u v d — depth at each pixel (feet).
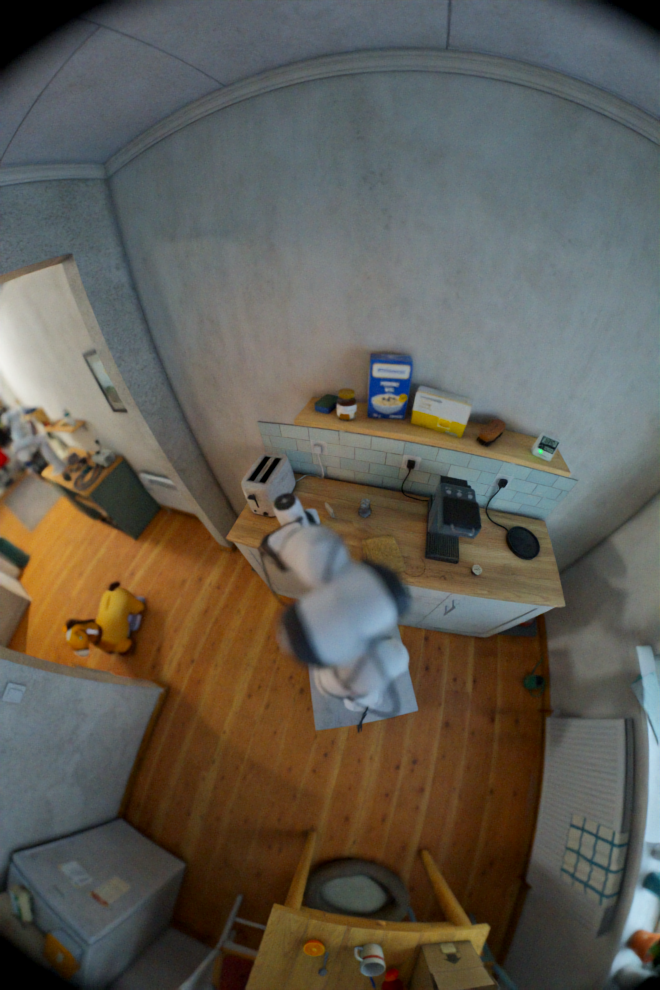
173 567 5.883
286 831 2.328
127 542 6.272
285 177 1.166
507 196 0.997
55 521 6.549
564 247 1.138
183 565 5.952
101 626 3.699
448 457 3.292
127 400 2.761
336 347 2.510
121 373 2.400
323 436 3.540
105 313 1.826
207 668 4.339
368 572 1.207
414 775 3.148
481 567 3.119
